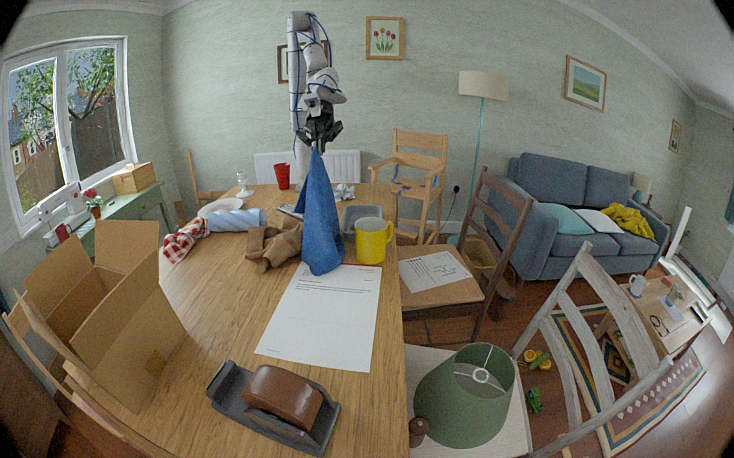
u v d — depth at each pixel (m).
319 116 0.623
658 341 0.591
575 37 1.274
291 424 0.240
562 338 1.175
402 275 1.044
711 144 0.941
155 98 1.574
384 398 0.339
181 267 0.600
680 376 0.574
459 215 2.218
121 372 0.227
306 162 1.029
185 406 0.279
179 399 0.287
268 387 0.232
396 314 0.496
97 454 0.346
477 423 0.432
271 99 1.761
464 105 1.743
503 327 1.325
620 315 0.334
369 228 0.671
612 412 0.238
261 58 1.584
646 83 1.261
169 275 0.565
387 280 0.588
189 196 2.197
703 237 1.330
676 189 1.777
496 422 0.444
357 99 1.766
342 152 1.896
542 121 1.730
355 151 1.891
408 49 1.553
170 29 1.322
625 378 0.805
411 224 2.083
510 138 1.839
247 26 1.429
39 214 0.540
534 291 1.574
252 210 0.754
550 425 0.754
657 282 0.912
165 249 0.626
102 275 0.376
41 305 0.184
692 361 0.586
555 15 1.211
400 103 1.770
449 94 1.709
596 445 0.565
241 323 0.457
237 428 0.271
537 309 1.421
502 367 0.557
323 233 0.593
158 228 0.353
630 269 1.440
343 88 1.724
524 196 1.536
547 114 1.693
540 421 0.787
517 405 0.538
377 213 0.880
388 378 0.371
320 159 0.580
